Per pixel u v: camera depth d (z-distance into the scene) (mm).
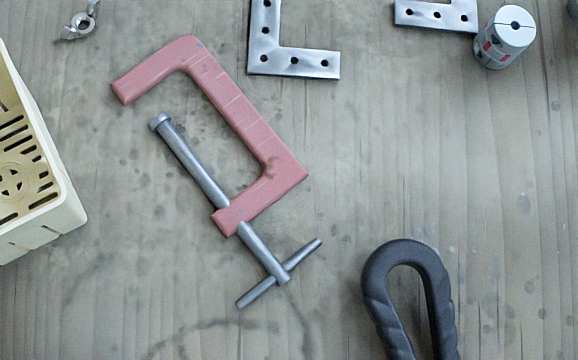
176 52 417
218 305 393
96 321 383
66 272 388
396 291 405
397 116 432
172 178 408
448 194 423
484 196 425
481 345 402
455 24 446
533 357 404
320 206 413
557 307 413
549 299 414
